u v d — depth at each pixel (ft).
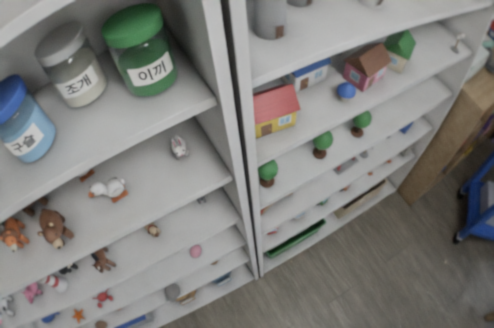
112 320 3.553
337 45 1.489
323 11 1.651
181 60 1.503
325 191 3.460
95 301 3.002
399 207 5.386
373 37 1.568
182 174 2.021
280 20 1.438
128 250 2.536
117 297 3.022
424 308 4.414
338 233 5.265
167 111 1.341
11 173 1.257
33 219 1.931
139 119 1.333
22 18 0.652
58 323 2.860
